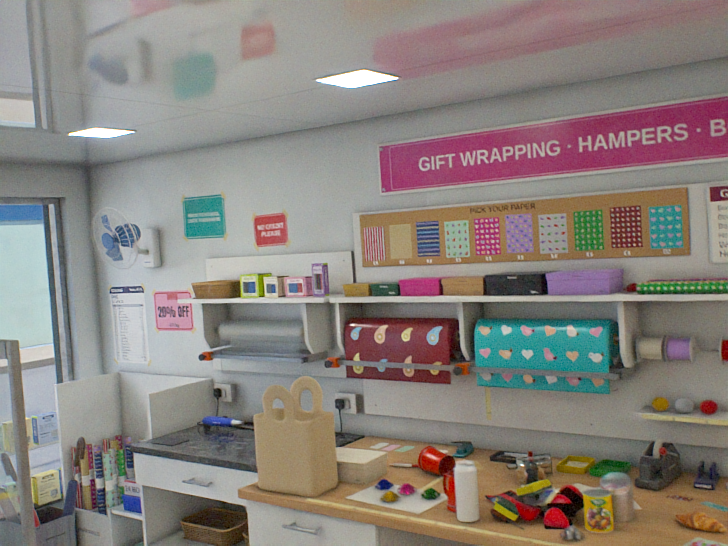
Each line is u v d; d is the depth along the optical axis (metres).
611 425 2.789
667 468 2.553
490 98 2.985
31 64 2.043
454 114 3.079
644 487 2.523
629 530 2.197
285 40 1.963
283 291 3.498
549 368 2.744
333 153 3.436
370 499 2.589
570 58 2.386
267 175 3.669
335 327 3.478
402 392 3.297
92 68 2.129
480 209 3.016
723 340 2.481
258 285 3.529
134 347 4.328
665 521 2.246
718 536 2.117
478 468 2.857
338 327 3.257
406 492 2.599
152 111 2.837
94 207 4.442
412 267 3.221
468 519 2.323
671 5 1.866
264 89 2.565
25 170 4.150
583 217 2.784
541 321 2.786
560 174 2.840
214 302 3.622
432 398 3.214
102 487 4.016
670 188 2.612
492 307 3.025
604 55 2.374
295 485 2.682
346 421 3.508
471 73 2.518
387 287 3.123
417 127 3.180
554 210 2.845
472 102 3.030
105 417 4.327
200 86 2.454
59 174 4.310
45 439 4.190
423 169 3.169
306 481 2.653
